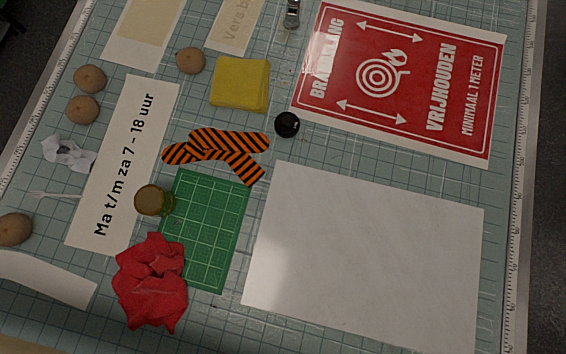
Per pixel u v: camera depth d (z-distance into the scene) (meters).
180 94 0.789
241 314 0.663
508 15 0.846
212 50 0.820
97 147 0.755
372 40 0.827
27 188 0.730
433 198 0.721
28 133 0.763
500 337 0.652
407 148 0.754
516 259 0.690
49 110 0.779
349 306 0.664
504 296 0.673
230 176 0.737
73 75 0.766
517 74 0.802
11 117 1.738
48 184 0.732
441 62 0.811
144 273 0.662
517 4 0.854
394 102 0.783
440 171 0.740
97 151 0.752
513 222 0.710
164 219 0.709
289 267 0.684
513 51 0.819
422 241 0.697
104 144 0.756
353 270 0.682
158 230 0.703
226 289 0.675
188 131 0.765
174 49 0.821
